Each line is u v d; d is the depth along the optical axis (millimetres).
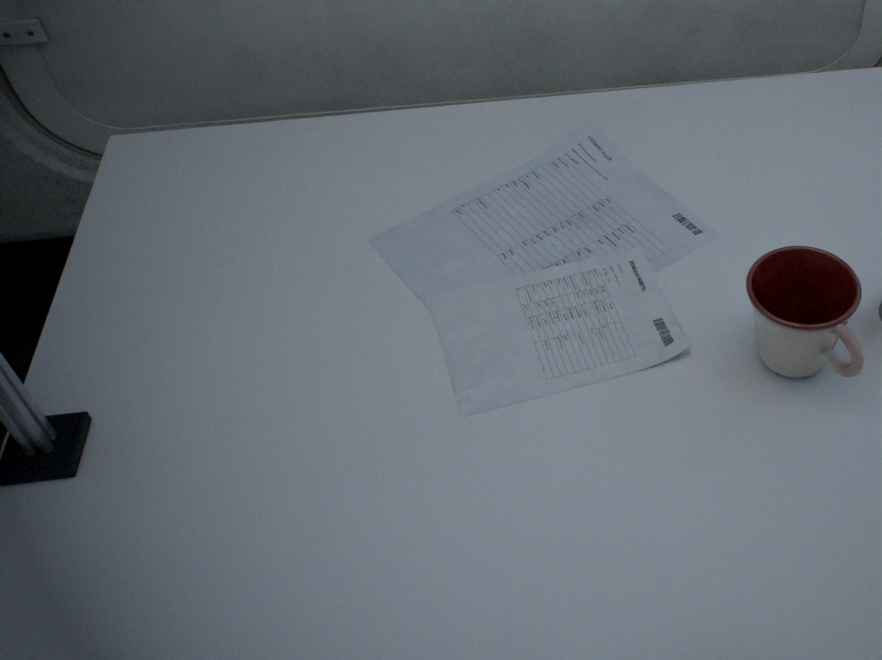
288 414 878
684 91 1195
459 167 1104
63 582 771
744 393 888
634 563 777
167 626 746
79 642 739
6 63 1193
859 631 738
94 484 831
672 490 821
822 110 1167
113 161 1118
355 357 921
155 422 874
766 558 779
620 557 781
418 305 964
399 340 934
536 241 1022
